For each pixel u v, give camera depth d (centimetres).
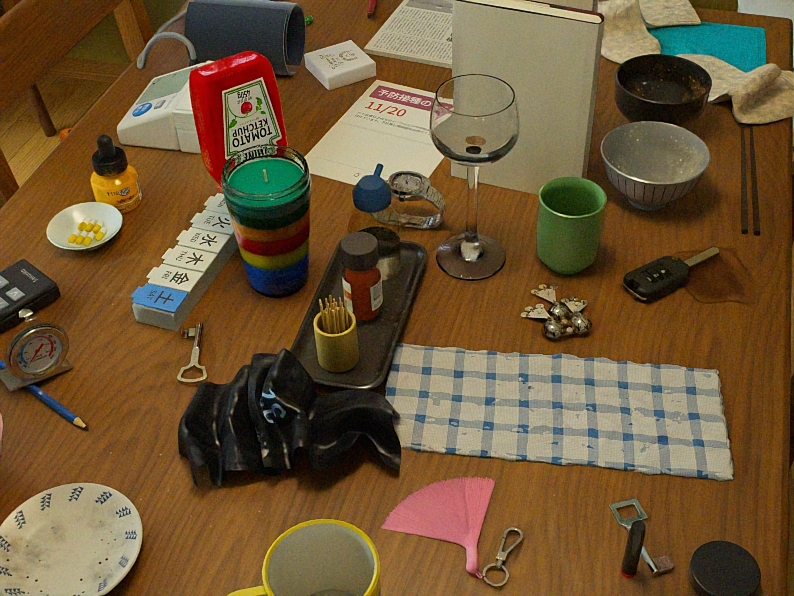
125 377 96.4
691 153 112.6
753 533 82.3
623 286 103.3
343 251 94.7
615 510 83.8
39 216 114.5
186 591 79.8
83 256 109.3
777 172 117.2
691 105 116.3
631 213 112.4
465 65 107.8
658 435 89.4
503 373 95.1
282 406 86.6
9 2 268.7
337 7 148.4
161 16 294.8
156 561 81.8
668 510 84.1
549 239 102.0
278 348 98.7
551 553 81.5
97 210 113.2
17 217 114.5
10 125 255.5
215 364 97.4
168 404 93.9
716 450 87.9
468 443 89.3
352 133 124.7
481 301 102.8
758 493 85.1
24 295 101.9
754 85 123.4
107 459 89.4
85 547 81.9
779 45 137.8
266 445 86.2
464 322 100.7
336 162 120.4
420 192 107.6
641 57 123.3
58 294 104.1
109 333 100.7
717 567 78.4
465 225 111.5
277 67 131.7
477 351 97.6
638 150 115.2
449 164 119.7
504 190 115.9
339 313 95.0
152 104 123.0
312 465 84.9
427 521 83.9
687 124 118.6
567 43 101.7
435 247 109.0
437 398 93.2
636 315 100.8
